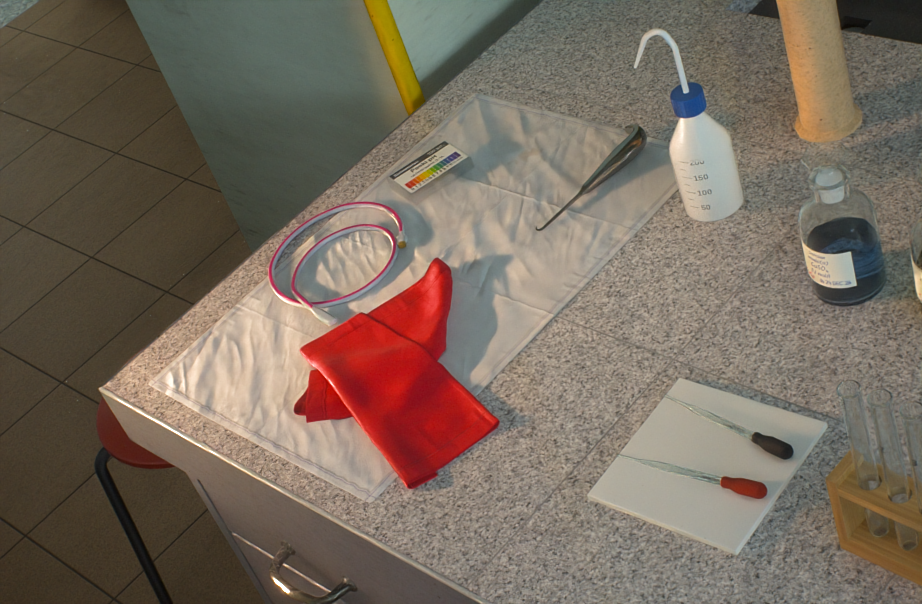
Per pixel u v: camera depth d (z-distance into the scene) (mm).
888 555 1177
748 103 1690
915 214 1476
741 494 1274
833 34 1533
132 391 1646
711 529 1262
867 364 1352
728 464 1308
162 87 4075
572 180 1683
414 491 1407
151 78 4132
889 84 1638
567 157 1718
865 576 1190
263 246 1772
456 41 1994
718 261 1513
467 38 2007
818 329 1402
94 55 4341
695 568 1245
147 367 1669
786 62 1726
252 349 1635
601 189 1655
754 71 1732
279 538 1666
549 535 1318
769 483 1279
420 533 1366
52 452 3074
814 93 1570
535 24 1953
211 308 1713
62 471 3021
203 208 3573
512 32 1956
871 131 1589
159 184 3713
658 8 1892
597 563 1280
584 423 1405
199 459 1580
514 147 1764
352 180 1817
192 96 2381
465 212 1700
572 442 1391
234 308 1699
